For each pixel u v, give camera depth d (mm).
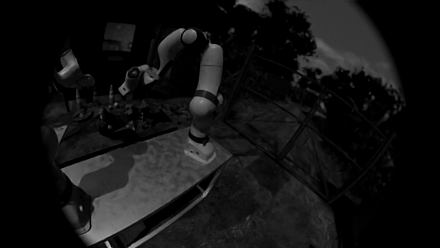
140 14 1768
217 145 879
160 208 393
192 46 420
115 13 1283
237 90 2588
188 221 936
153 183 458
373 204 701
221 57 487
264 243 890
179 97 3357
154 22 2198
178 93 3592
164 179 501
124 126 666
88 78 362
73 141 351
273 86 2108
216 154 794
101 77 2012
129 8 1446
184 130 883
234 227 1019
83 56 1298
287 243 897
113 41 2804
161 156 607
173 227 823
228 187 1489
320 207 1507
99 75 1937
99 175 334
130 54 2321
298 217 1276
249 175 1806
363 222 660
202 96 502
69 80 217
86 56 1370
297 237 974
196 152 689
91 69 1663
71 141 340
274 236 982
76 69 231
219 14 2130
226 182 1551
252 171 1906
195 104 494
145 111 904
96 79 1915
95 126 527
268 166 2157
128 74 469
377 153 942
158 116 924
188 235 807
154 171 512
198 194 1255
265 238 949
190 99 3510
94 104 1501
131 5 1418
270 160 2348
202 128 629
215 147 852
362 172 1133
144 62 2795
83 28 795
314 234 1004
